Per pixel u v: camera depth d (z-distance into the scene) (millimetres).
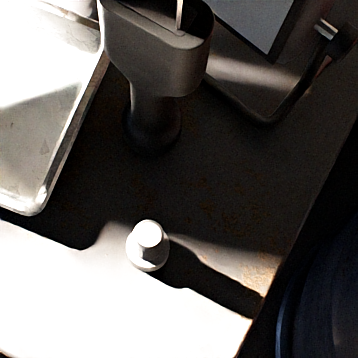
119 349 643
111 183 672
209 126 685
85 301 650
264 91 693
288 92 694
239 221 668
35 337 643
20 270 654
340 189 1608
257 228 668
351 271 1026
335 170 1616
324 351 1152
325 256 1277
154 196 671
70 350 642
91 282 654
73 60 690
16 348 641
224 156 680
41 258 657
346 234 1173
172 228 665
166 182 673
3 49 691
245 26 604
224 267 660
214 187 674
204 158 679
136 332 646
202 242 664
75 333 645
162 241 599
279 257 663
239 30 612
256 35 603
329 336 1116
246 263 661
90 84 653
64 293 651
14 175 667
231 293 655
